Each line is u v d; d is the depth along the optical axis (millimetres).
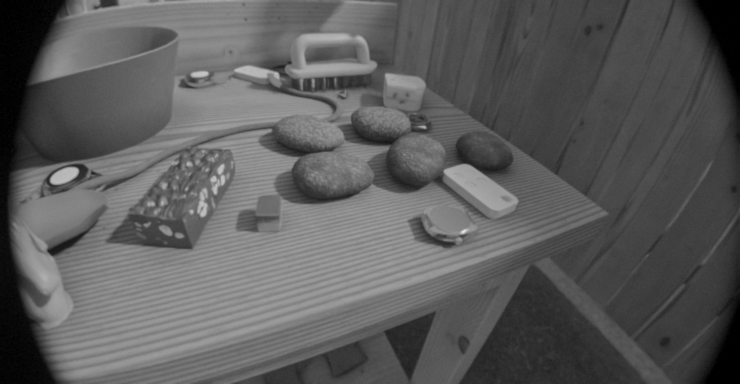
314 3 561
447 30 1688
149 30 400
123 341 172
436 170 320
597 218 320
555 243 304
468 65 1601
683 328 888
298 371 740
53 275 155
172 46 332
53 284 154
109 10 428
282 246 248
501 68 1414
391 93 475
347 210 290
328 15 584
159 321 186
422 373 672
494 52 1430
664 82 842
